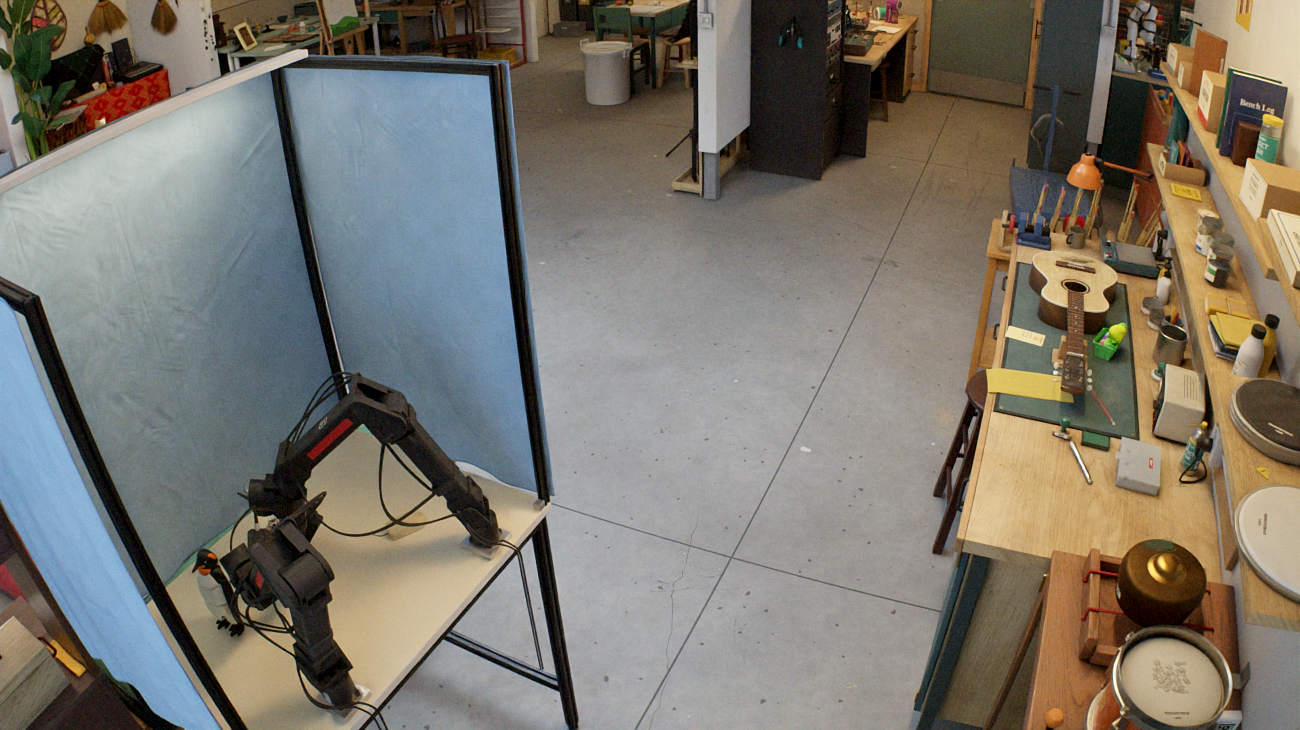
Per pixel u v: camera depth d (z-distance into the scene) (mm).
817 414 3645
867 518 3091
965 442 2844
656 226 5305
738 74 5539
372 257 1802
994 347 3763
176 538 1668
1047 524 1815
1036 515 1844
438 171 1609
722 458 3414
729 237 5152
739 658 2569
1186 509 1811
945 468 3075
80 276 1333
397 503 1892
